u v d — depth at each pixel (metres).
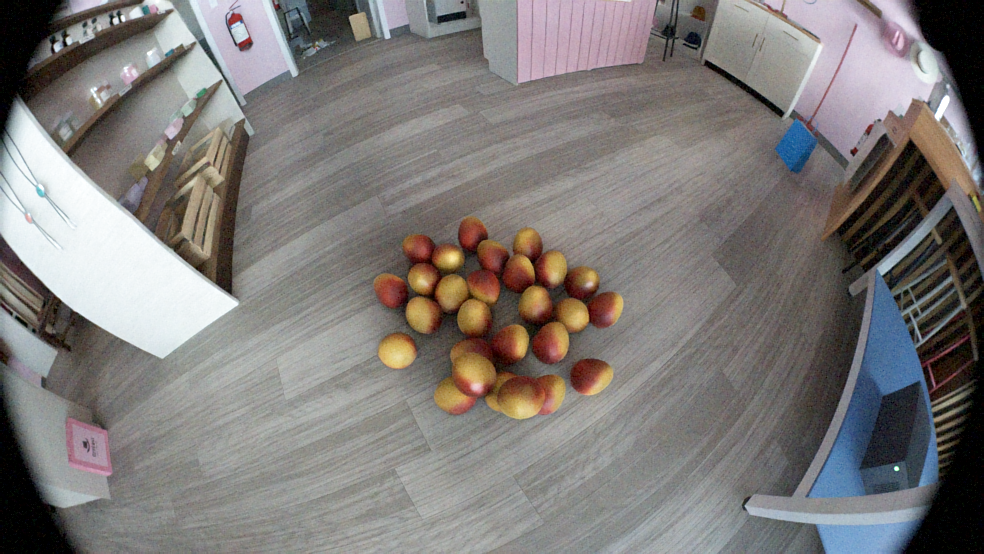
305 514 0.519
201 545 0.365
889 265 0.436
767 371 0.636
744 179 1.078
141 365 0.710
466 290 0.771
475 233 0.846
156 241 0.496
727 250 0.875
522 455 0.618
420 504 0.559
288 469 0.585
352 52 2.291
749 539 0.371
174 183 0.852
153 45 0.583
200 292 0.715
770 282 0.792
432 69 1.741
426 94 1.521
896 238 0.478
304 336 0.799
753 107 1.555
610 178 1.073
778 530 0.347
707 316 0.758
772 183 1.071
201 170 0.996
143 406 0.609
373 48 2.255
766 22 1.096
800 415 0.530
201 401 0.665
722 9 1.370
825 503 0.189
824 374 0.572
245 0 1.274
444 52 1.938
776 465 0.474
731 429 0.573
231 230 1.045
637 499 0.526
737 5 1.217
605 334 0.762
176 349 0.765
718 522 0.437
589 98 1.424
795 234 0.897
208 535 0.401
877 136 0.414
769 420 0.556
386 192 1.092
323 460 0.609
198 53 0.904
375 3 2.061
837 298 0.708
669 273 0.845
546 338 0.669
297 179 1.205
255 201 1.162
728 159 1.156
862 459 0.221
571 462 0.599
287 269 0.934
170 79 0.827
